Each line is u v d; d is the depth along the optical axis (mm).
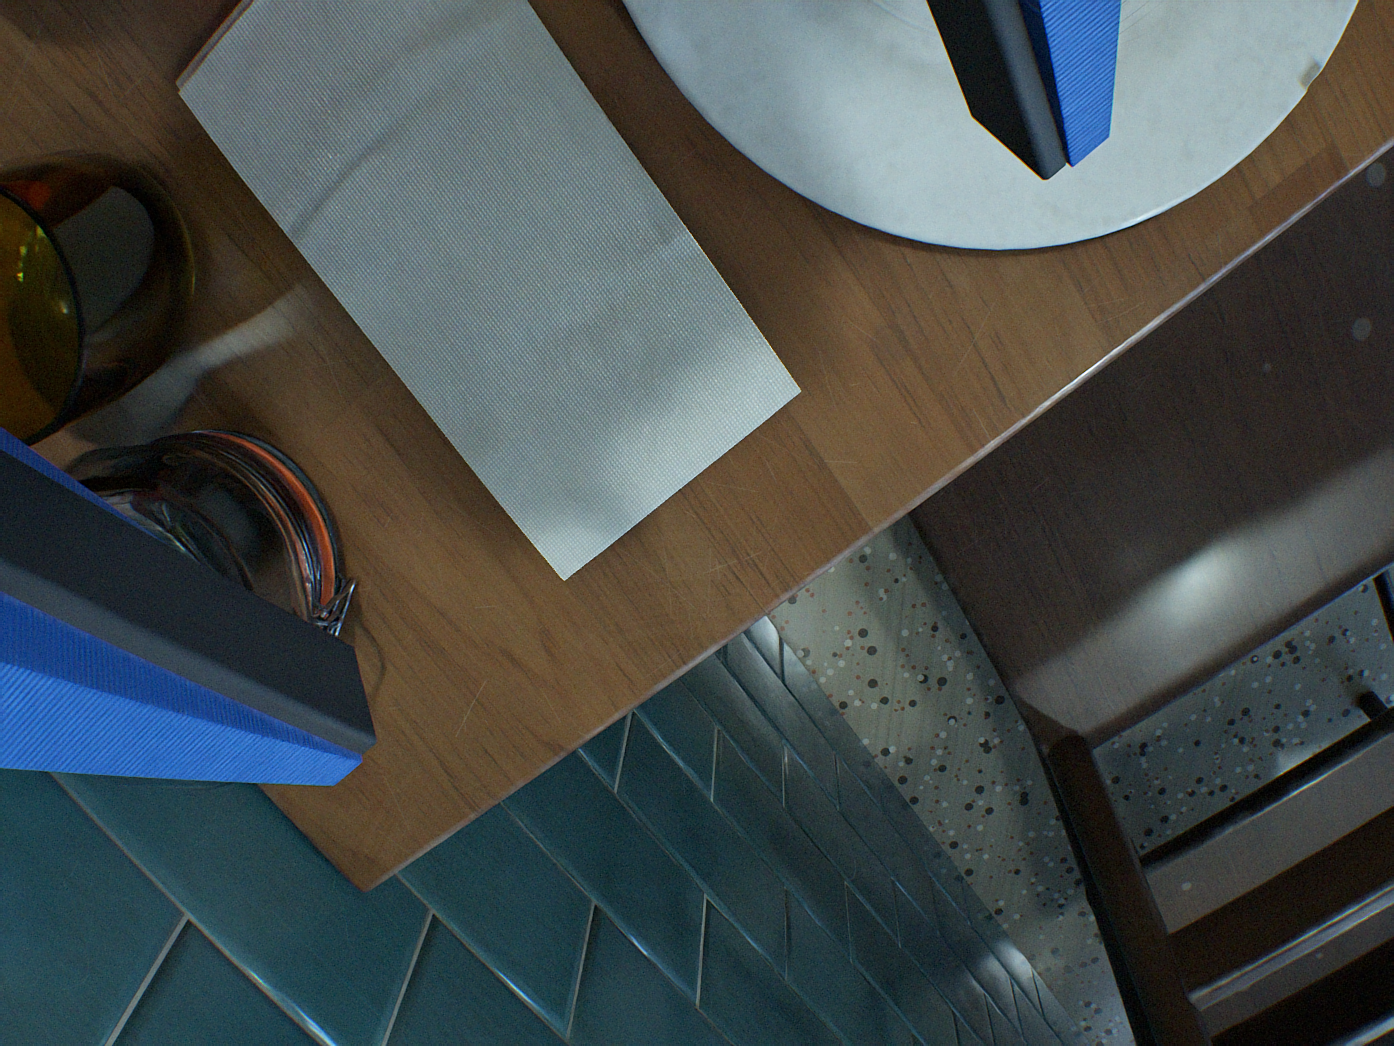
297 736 69
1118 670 702
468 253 335
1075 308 334
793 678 1177
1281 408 626
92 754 58
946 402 349
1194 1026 515
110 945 336
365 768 423
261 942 395
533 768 415
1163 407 634
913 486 361
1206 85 288
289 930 411
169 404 372
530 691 403
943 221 308
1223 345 616
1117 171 299
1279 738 1230
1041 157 62
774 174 308
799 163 306
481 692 405
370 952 442
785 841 903
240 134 327
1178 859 757
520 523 369
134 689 57
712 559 377
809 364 348
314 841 441
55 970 313
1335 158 307
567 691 401
